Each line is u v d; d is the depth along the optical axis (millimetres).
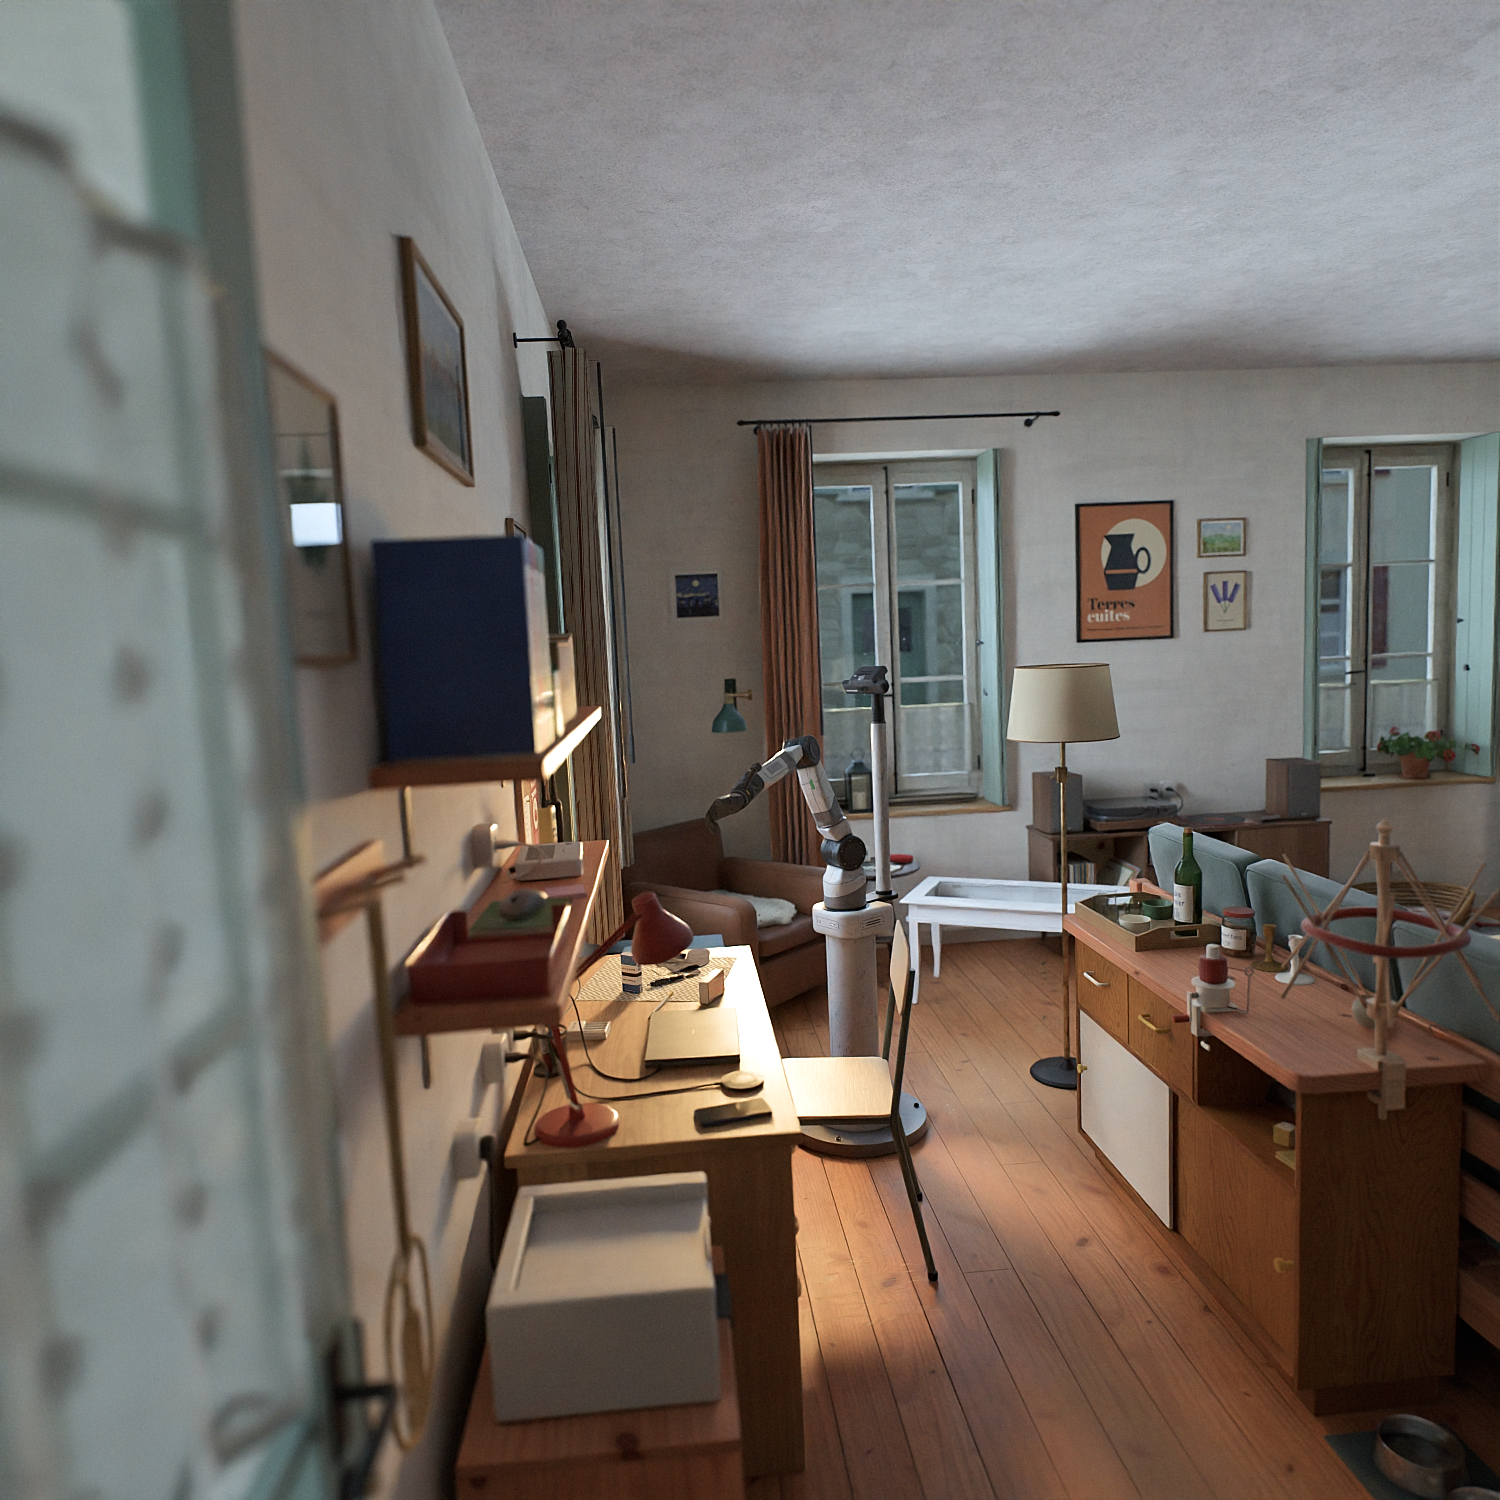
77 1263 982
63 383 527
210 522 754
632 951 2210
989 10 2258
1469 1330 2426
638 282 3848
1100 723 3716
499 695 1441
